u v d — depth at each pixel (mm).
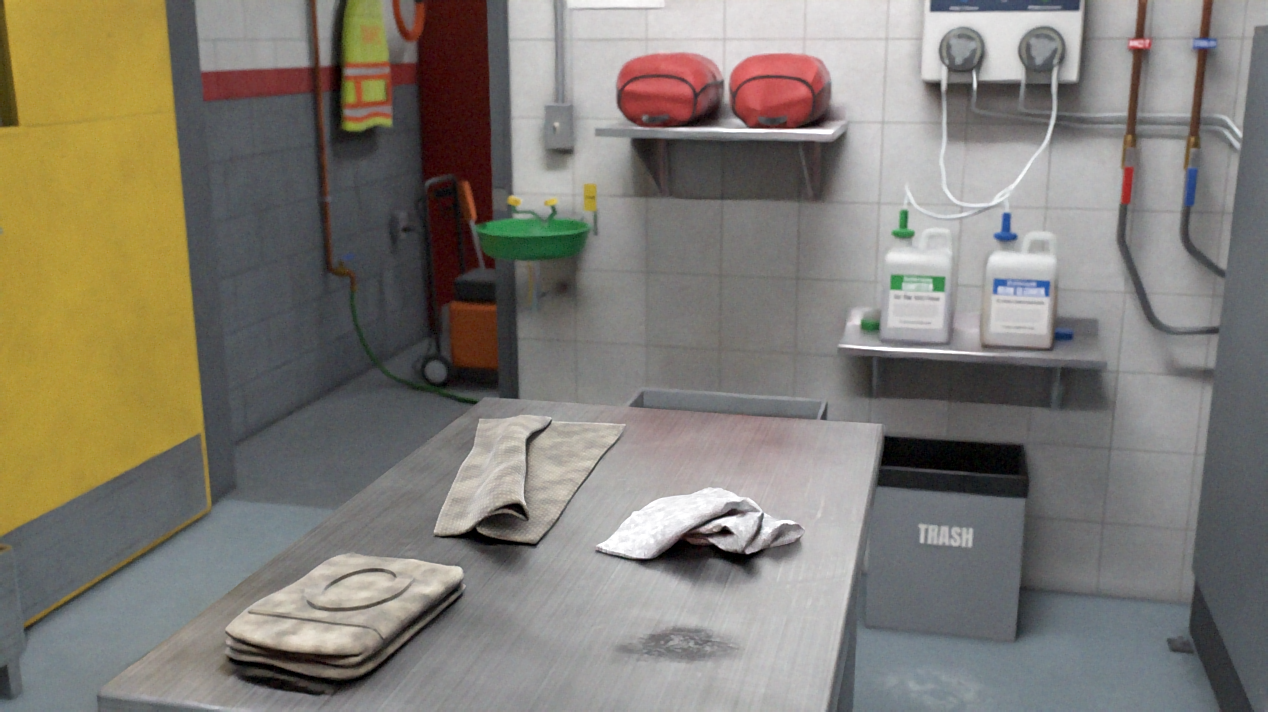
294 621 1141
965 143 3127
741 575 1315
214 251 3926
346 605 1161
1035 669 2932
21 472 3079
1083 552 3304
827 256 3276
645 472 1628
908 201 3194
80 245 3241
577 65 3312
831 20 3132
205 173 3854
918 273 3034
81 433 3287
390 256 5759
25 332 3064
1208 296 3078
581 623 1208
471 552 1376
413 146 5936
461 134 5958
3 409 3007
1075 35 2904
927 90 3118
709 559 1356
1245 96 2952
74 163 3201
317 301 5111
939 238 3198
